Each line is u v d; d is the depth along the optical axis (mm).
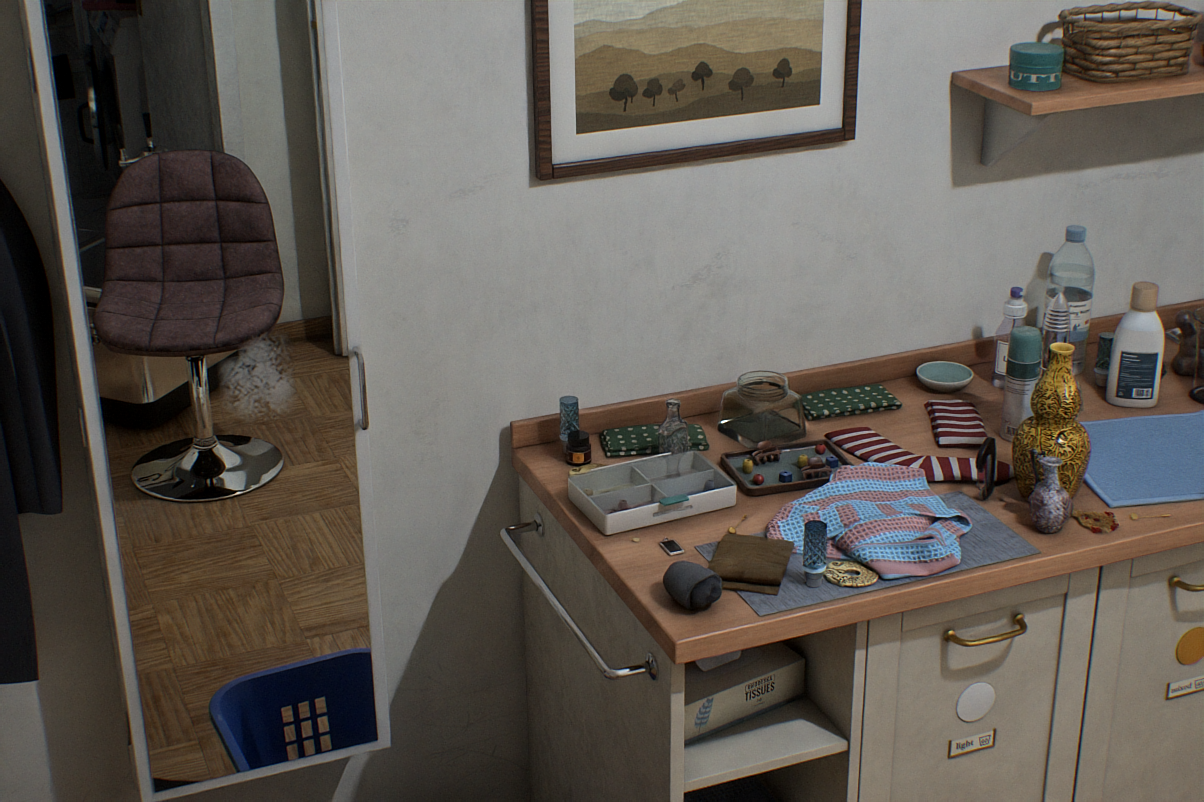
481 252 2797
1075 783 2837
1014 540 2609
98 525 2647
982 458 2679
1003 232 3163
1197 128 3236
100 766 2895
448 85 2671
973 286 3184
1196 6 3131
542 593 2692
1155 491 2738
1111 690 2782
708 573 2427
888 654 2576
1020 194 3145
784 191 2961
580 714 2858
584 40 2709
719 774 2550
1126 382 3014
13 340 2501
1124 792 2896
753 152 2883
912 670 2614
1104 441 2904
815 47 2862
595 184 2826
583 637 2557
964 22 2966
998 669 2680
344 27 2578
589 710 2809
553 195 2806
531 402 2935
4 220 2461
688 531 2652
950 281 3161
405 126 2670
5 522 2573
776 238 2990
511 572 3049
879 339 3151
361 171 2672
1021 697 2722
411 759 3122
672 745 2489
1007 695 2709
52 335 2557
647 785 2608
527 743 3204
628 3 2712
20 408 2519
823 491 2726
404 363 2821
